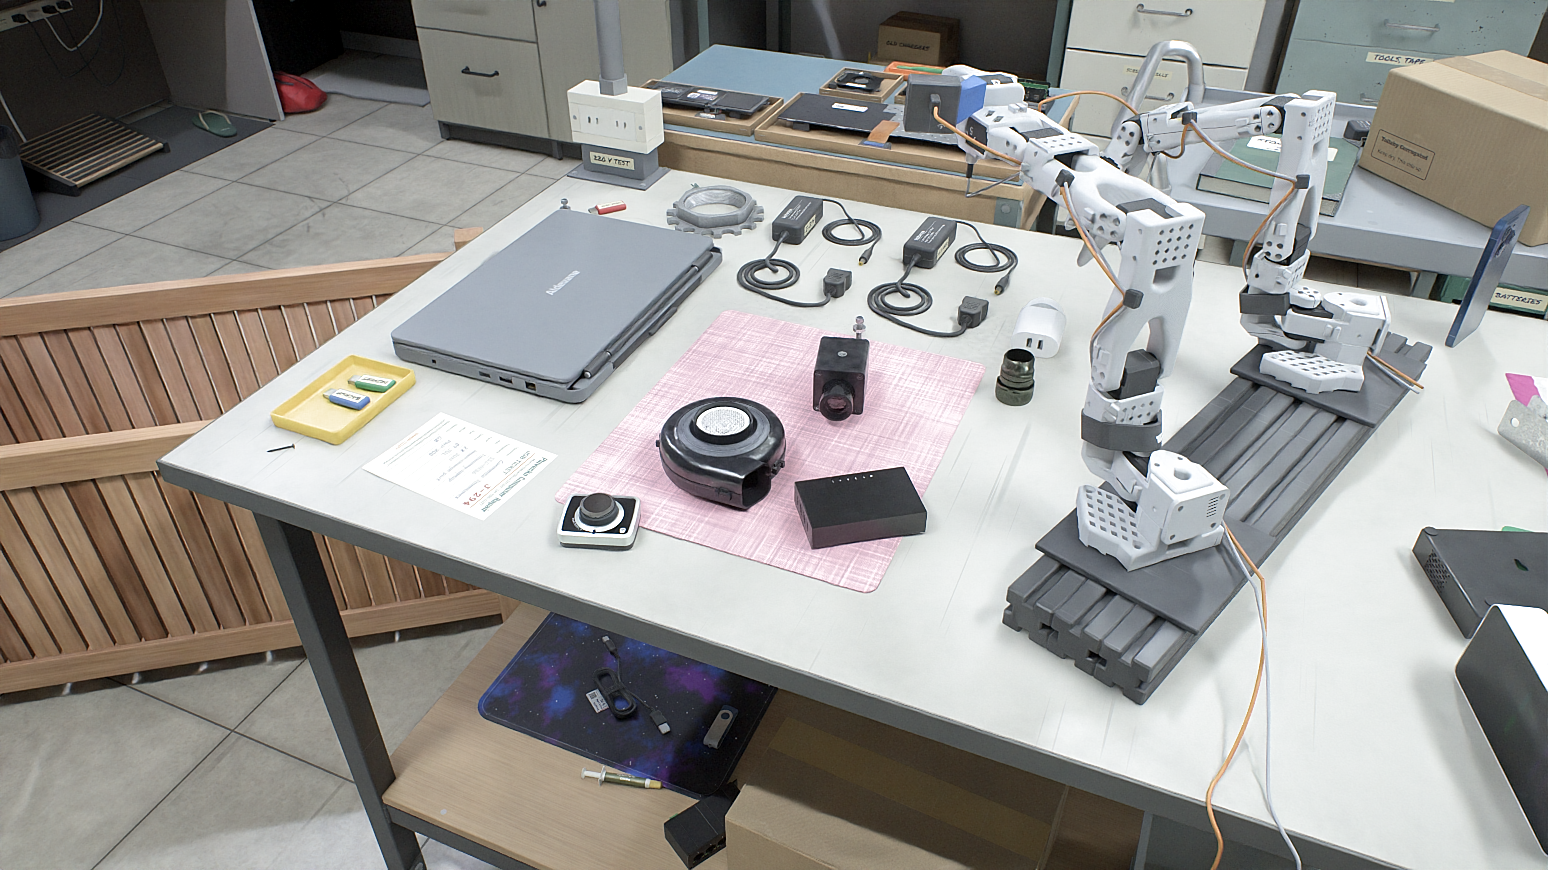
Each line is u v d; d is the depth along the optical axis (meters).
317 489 0.993
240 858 1.524
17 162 3.038
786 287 1.286
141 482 1.551
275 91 3.732
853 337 1.192
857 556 0.912
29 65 3.450
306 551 1.127
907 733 1.238
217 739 1.688
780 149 1.505
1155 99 2.650
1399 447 1.029
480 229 1.934
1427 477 0.992
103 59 3.669
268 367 1.980
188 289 1.855
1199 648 0.830
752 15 3.549
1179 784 0.733
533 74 3.326
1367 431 1.022
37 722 1.718
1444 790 0.727
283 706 1.739
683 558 0.915
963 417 1.074
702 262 1.287
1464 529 0.894
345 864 1.515
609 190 1.515
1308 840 0.700
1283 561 0.906
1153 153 1.100
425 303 1.265
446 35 3.377
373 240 3.063
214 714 1.727
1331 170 1.394
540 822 1.322
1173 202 0.792
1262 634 0.780
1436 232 1.300
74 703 1.748
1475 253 1.227
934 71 1.723
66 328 1.848
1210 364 1.146
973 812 1.154
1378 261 1.274
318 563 1.148
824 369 1.050
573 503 0.944
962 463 1.015
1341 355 1.025
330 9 4.271
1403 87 1.367
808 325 1.218
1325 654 0.824
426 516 0.962
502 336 1.145
